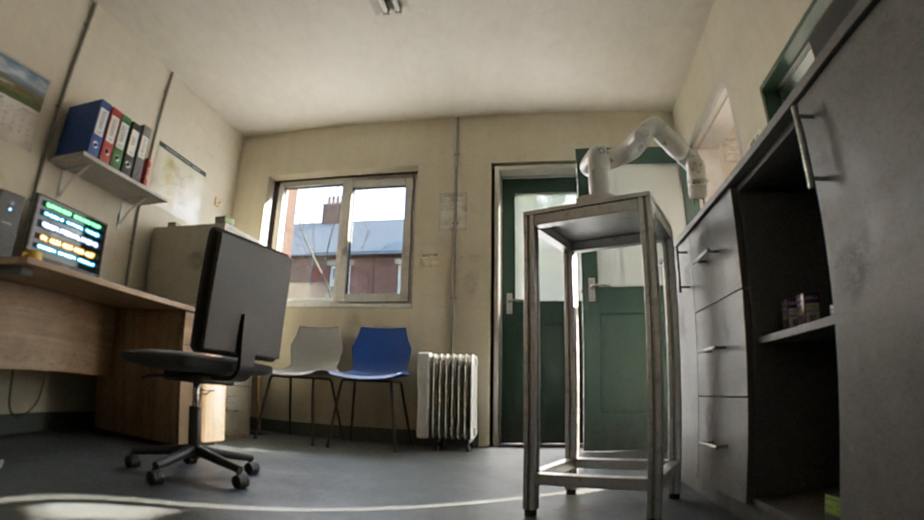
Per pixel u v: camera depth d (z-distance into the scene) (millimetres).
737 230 1272
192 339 1511
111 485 1284
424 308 3594
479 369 3441
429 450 3046
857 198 682
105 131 2242
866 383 650
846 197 716
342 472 2106
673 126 3669
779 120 939
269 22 2736
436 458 2700
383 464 2409
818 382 1134
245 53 3015
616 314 3103
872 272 645
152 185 3003
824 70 742
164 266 2910
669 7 2570
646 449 2863
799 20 1579
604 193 1690
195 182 3489
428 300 3604
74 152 2134
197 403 1721
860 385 666
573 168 3716
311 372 3017
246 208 3997
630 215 1638
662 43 2902
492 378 3606
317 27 2822
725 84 2498
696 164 1782
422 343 3536
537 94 3578
